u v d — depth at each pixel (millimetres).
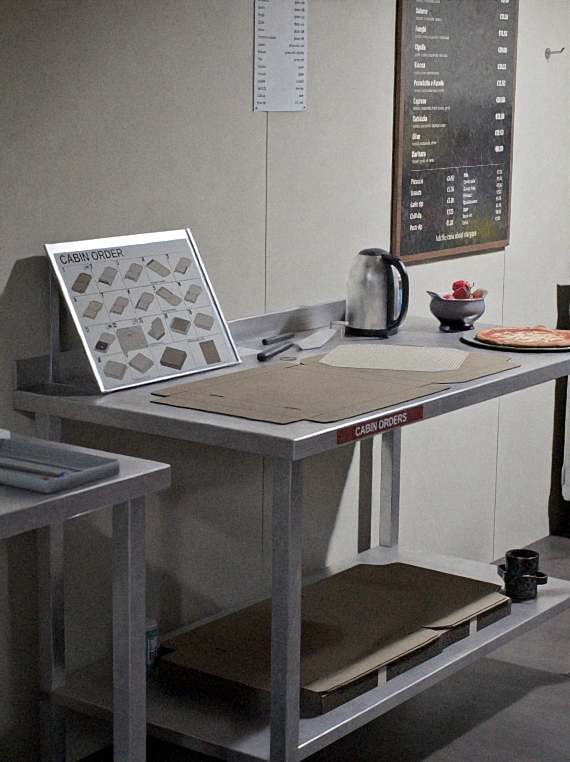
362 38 4084
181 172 3574
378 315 3918
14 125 3149
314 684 3247
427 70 4322
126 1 3364
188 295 3494
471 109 4536
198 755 3565
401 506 4521
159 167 3512
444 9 4355
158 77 3474
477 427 4825
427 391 3244
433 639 3524
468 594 3821
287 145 3881
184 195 3592
